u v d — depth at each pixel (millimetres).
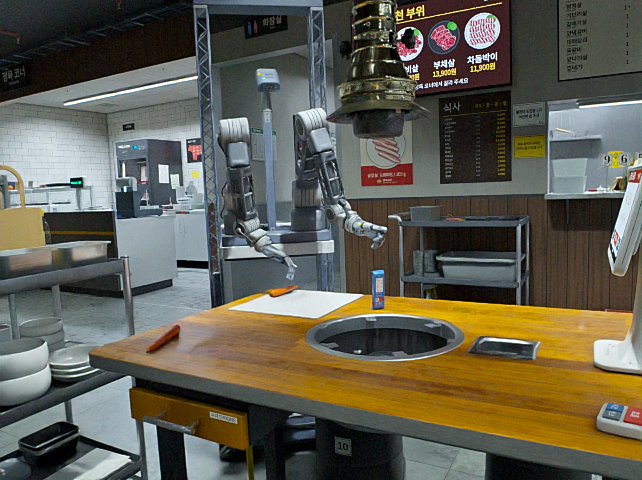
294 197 1962
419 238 3517
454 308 1423
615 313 1294
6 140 7224
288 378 944
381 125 1097
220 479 1851
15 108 7328
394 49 1102
